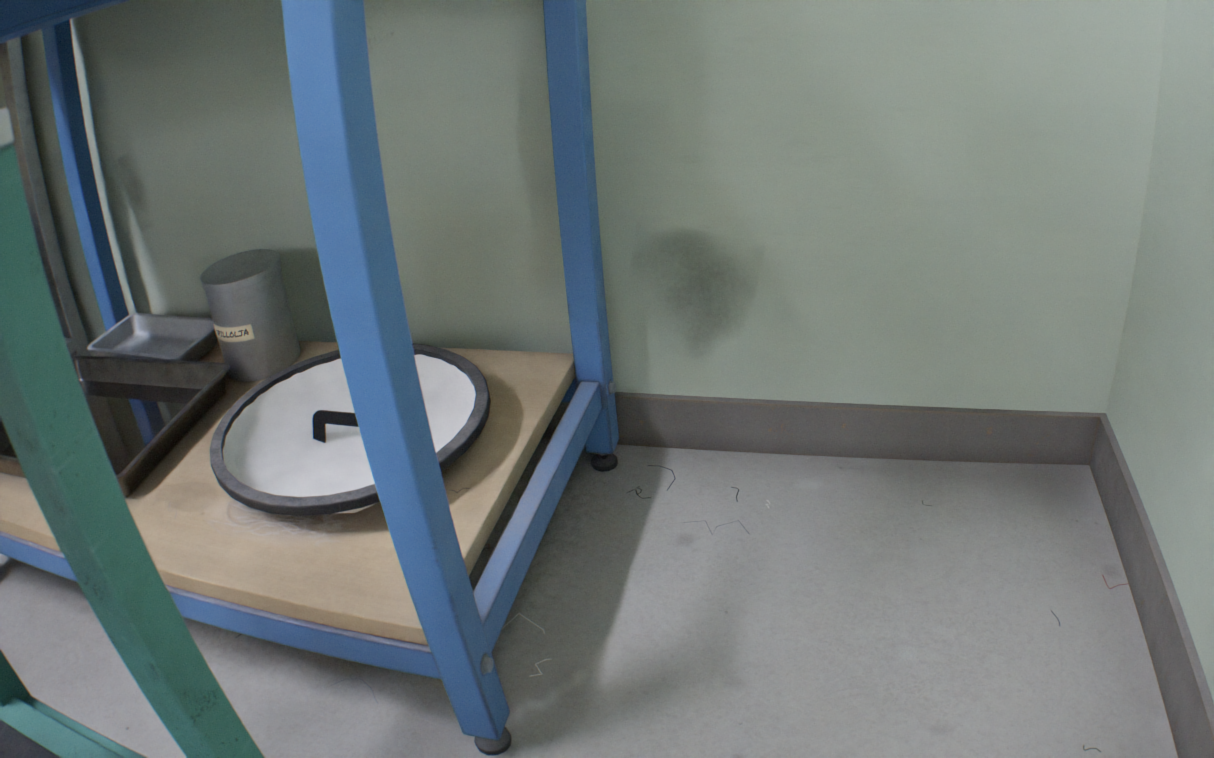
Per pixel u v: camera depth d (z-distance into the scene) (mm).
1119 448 1082
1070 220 1036
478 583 783
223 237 1166
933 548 1045
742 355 1173
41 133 1102
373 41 1006
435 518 627
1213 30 764
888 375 1166
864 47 965
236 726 405
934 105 989
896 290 1106
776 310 1137
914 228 1064
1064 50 937
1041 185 1019
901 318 1124
